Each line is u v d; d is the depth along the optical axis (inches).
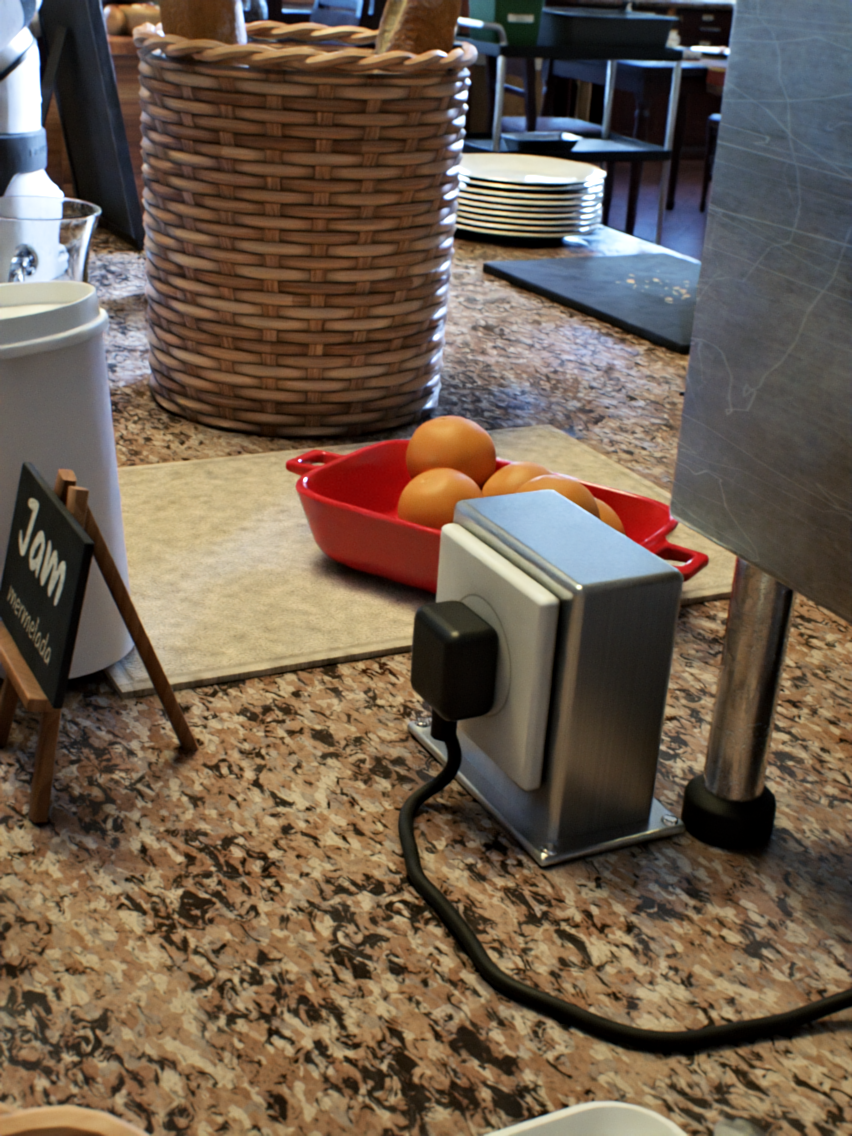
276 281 40.60
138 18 67.86
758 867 24.34
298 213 39.85
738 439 22.01
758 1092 19.59
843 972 21.98
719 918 23.02
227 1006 20.50
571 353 52.59
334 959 21.56
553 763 23.90
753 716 24.11
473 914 22.74
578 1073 19.72
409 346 42.99
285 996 20.76
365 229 40.44
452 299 58.86
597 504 32.47
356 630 31.07
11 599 25.36
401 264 41.51
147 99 41.10
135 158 69.70
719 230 21.79
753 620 23.52
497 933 22.35
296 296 40.77
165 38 39.40
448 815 25.20
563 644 23.17
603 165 237.48
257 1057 19.63
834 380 20.10
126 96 68.47
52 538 23.68
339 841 24.30
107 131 62.46
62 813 24.54
